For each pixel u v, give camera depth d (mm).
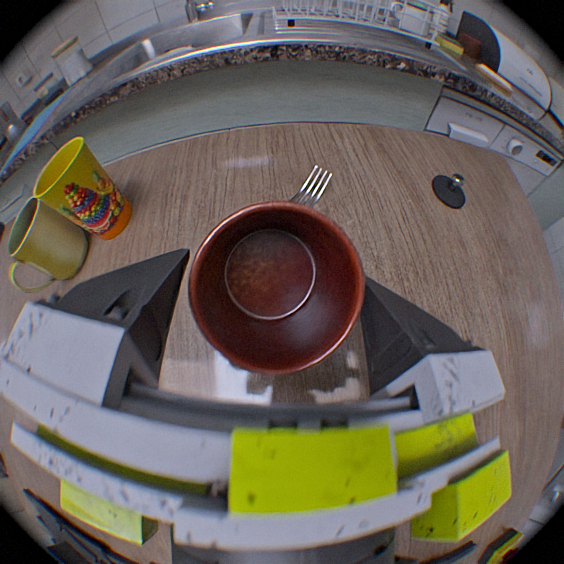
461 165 272
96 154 359
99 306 55
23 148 228
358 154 275
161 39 365
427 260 228
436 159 274
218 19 347
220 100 317
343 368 202
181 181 274
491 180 264
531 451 133
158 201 267
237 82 286
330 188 258
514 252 226
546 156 284
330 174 240
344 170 266
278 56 224
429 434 52
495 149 357
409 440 51
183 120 345
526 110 198
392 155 274
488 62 261
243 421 50
